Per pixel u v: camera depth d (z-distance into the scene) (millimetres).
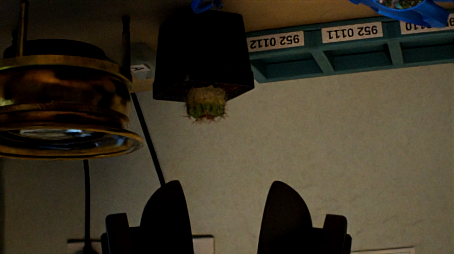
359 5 567
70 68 485
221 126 820
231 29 571
